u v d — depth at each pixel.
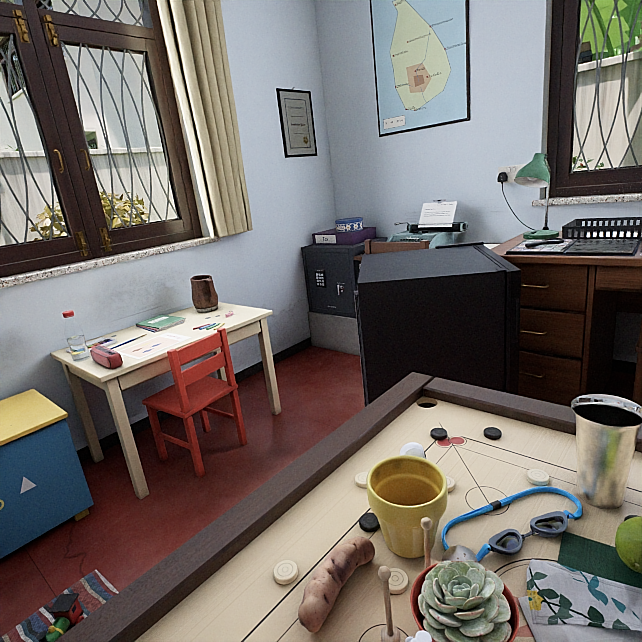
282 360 2.977
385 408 0.882
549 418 0.787
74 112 1.957
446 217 2.472
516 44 2.161
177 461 1.980
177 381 1.706
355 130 2.906
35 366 1.876
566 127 2.207
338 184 3.130
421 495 0.603
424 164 2.661
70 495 1.627
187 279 2.372
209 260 2.462
